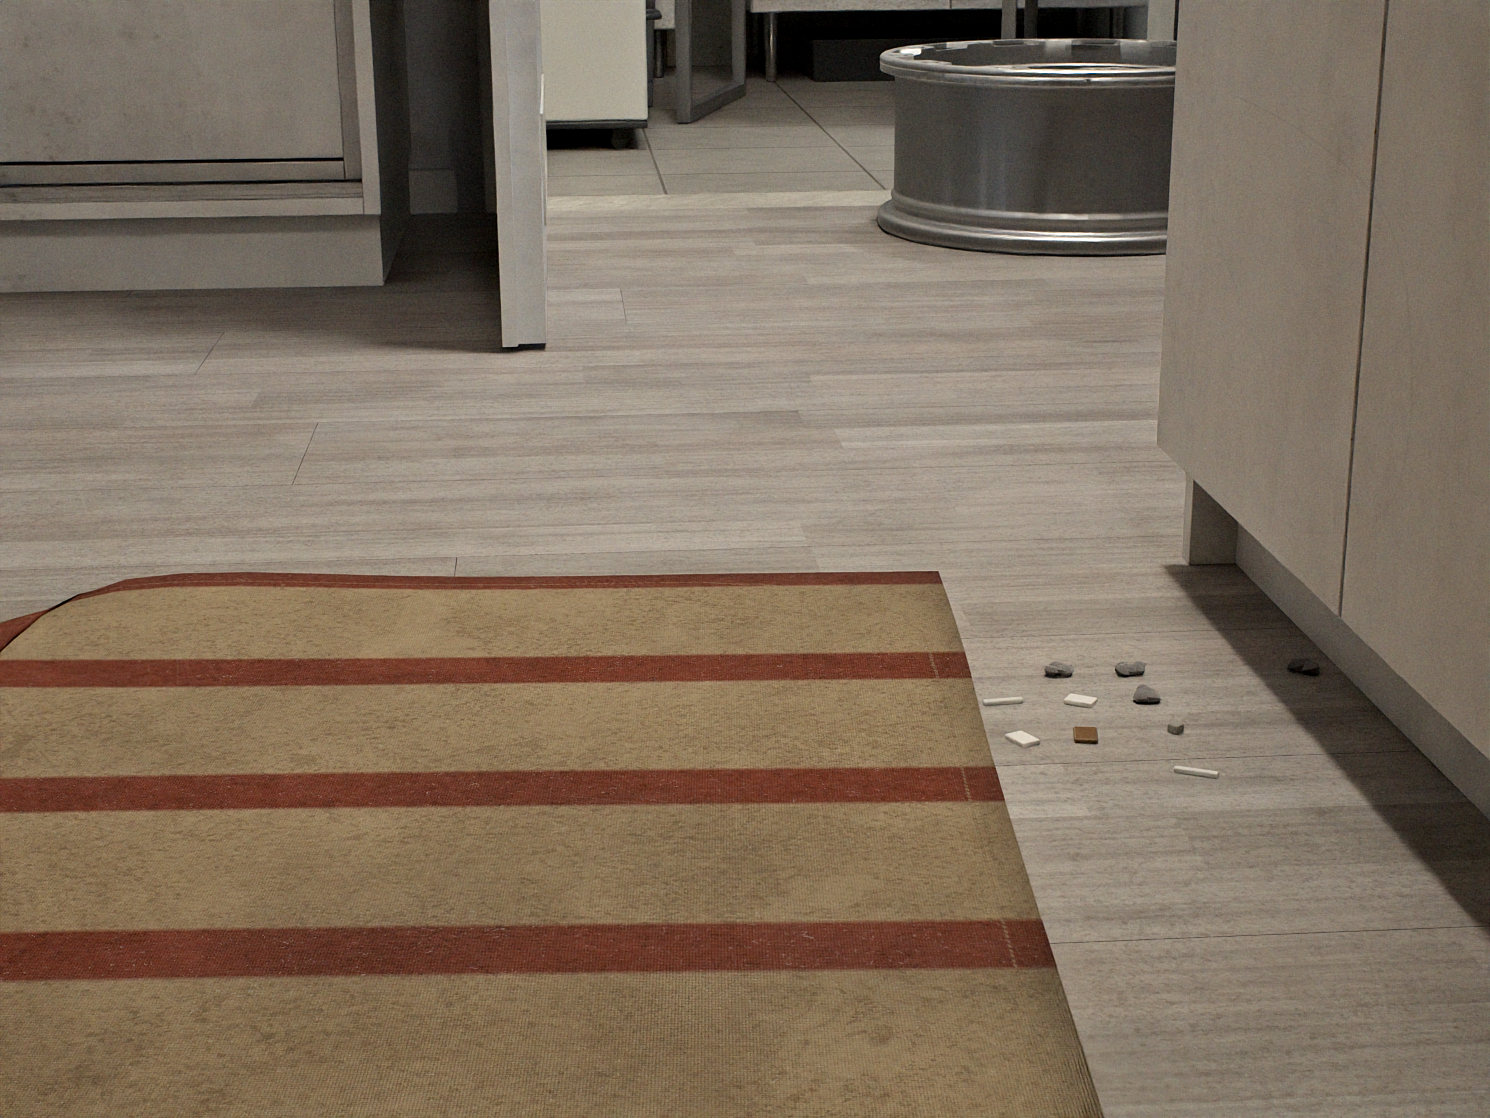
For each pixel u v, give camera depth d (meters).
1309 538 1.147
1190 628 1.326
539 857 1.018
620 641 1.300
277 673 1.253
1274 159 1.185
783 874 0.999
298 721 1.182
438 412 1.862
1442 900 0.978
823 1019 0.874
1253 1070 0.842
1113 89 2.528
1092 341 2.118
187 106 2.376
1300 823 1.057
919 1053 0.849
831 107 4.149
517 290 2.079
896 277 2.452
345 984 0.904
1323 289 1.115
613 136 3.569
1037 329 2.174
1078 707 1.203
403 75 2.790
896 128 2.740
